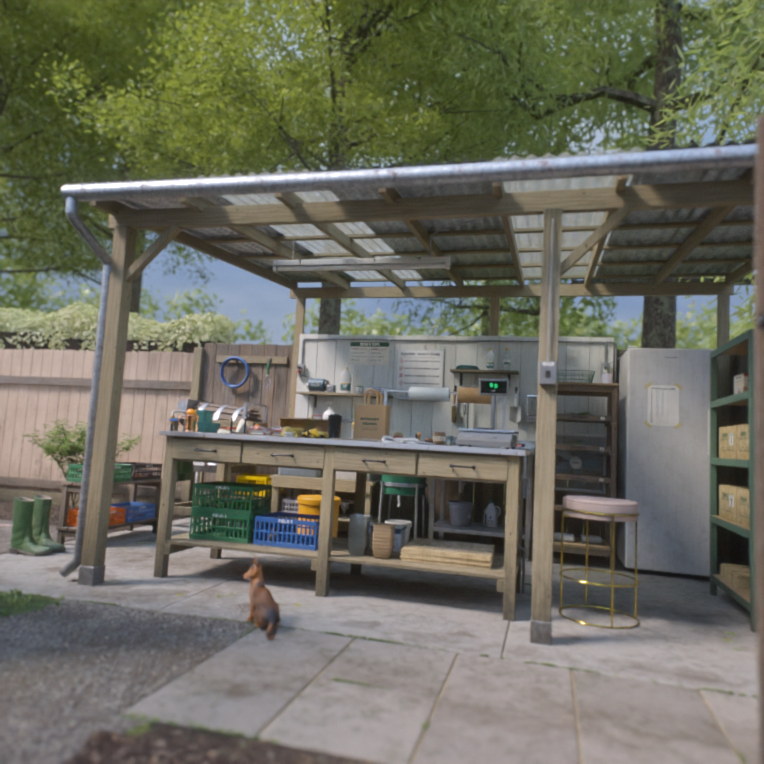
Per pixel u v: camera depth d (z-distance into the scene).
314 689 2.209
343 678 2.324
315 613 3.145
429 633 2.919
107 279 3.692
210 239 4.682
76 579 3.604
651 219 3.883
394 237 4.364
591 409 5.476
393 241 4.643
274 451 3.626
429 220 4.060
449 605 3.442
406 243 4.644
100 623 2.831
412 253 4.858
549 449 2.938
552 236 3.023
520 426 5.613
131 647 2.542
